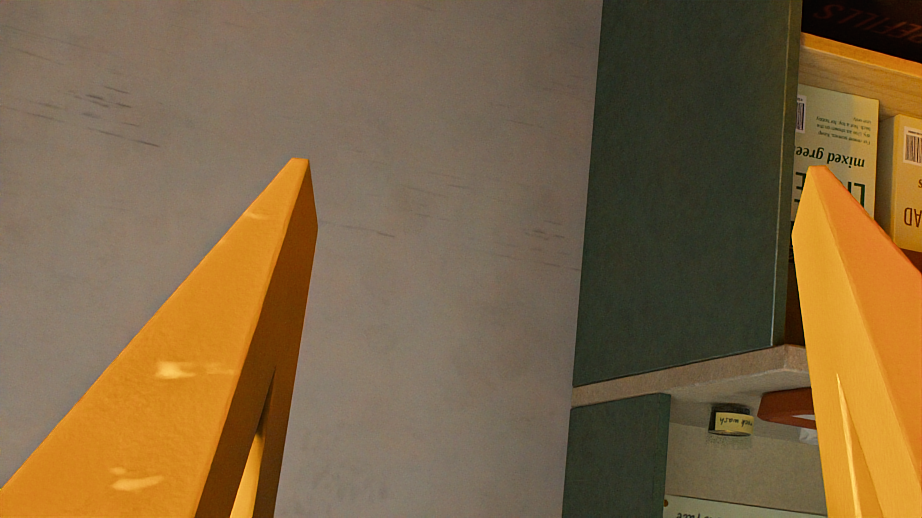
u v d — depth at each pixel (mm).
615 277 2237
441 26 2324
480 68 2339
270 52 2216
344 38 2262
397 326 2227
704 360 1998
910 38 2317
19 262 2040
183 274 2121
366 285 2219
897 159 2156
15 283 2034
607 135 2331
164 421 127
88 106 2105
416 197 2268
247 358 133
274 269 140
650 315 2132
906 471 125
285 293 145
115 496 121
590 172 2360
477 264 2289
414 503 2197
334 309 2195
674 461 2338
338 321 2195
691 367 2018
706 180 2061
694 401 2126
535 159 2351
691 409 2198
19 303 2032
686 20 2177
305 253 153
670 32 2212
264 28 2218
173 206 2129
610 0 2395
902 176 2154
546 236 2339
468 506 2228
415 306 2242
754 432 2363
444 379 2242
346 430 2175
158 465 124
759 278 1914
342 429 2173
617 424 2163
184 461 124
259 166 2184
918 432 126
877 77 2043
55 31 2103
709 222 2037
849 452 141
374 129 2259
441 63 2315
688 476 2344
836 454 145
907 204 2150
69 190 2079
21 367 2021
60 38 2104
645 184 2204
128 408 128
